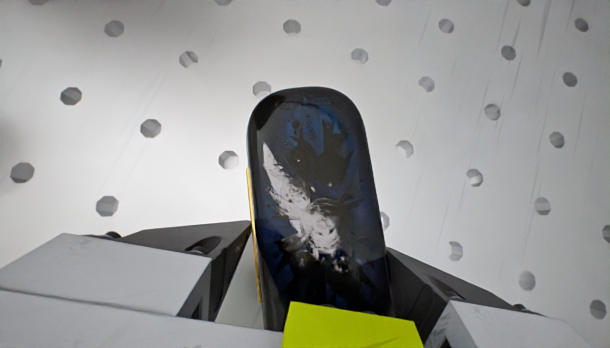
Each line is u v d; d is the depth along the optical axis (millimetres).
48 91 149
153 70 157
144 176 146
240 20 168
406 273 111
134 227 141
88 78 152
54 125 146
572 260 163
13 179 140
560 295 158
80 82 151
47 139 144
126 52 157
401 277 115
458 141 168
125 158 147
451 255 166
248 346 52
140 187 145
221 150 153
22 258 59
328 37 172
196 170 149
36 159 142
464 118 172
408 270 110
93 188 142
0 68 148
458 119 171
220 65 161
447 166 165
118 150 147
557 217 166
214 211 146
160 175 147
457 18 184
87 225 139
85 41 155
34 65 150
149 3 163
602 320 158
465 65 179
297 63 167
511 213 164
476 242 158
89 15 158
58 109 147
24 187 139
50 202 139
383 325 52
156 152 149
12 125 144
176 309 56
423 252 154
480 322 74
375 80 170
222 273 94
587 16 196
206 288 74
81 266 61
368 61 172
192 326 53
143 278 62
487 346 66
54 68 151
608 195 173
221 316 138
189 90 157
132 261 66
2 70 148
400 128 166
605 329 157
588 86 186
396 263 123
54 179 141
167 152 149
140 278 62
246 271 143
